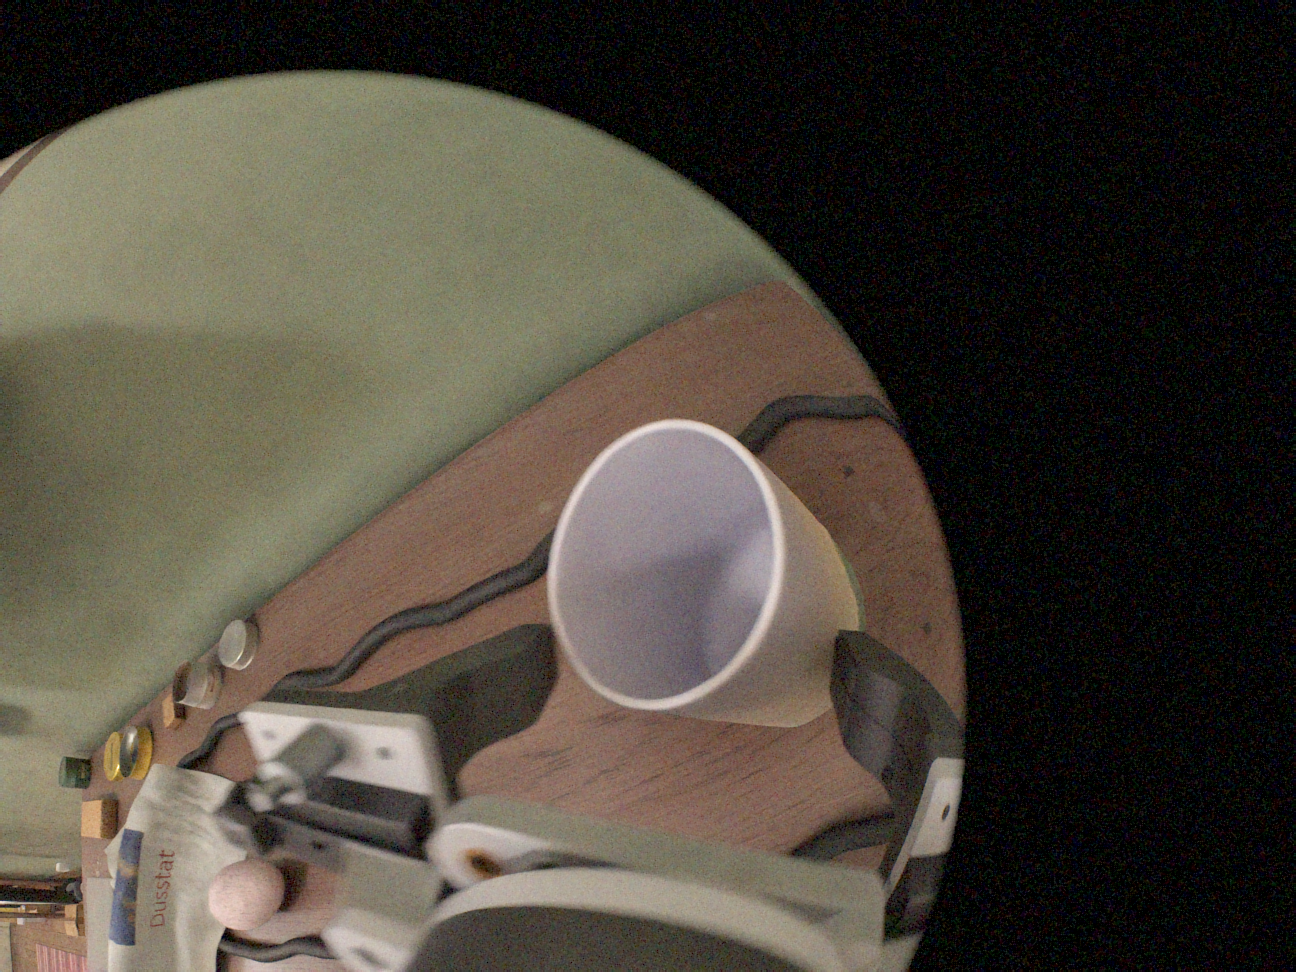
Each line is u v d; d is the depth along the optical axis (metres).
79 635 0.527
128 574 0.447
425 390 0.304
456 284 0.226
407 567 0.365
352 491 0.394
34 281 0.176
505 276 0.218
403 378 0.293
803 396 0.143
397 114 0.107
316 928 0.365
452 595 0.330
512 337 0.262
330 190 0.164
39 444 0.289
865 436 0.117
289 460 0.353
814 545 0.066
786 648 0.070
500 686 0.114
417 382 0.297
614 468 0.107
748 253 0.126
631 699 0.098
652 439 0.092
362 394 0.303
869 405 0.097
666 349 0.222
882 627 0.127
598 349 0.265
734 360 0.185
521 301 0.235
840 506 0.144
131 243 0.175
